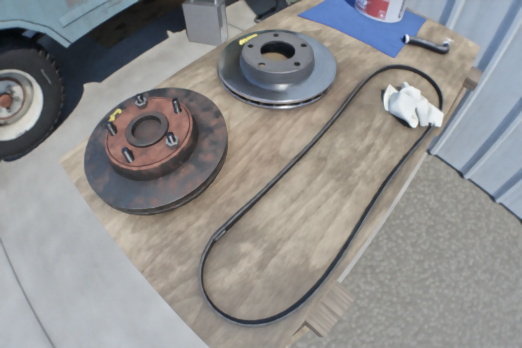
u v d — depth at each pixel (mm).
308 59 677
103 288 1146
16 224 1289
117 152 511
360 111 667
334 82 719
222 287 467
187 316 440
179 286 466
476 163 1291
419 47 821
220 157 539
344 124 645
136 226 521
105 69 1918
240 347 416
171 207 508
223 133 568
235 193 557
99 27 2252
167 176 518
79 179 575
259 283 470
